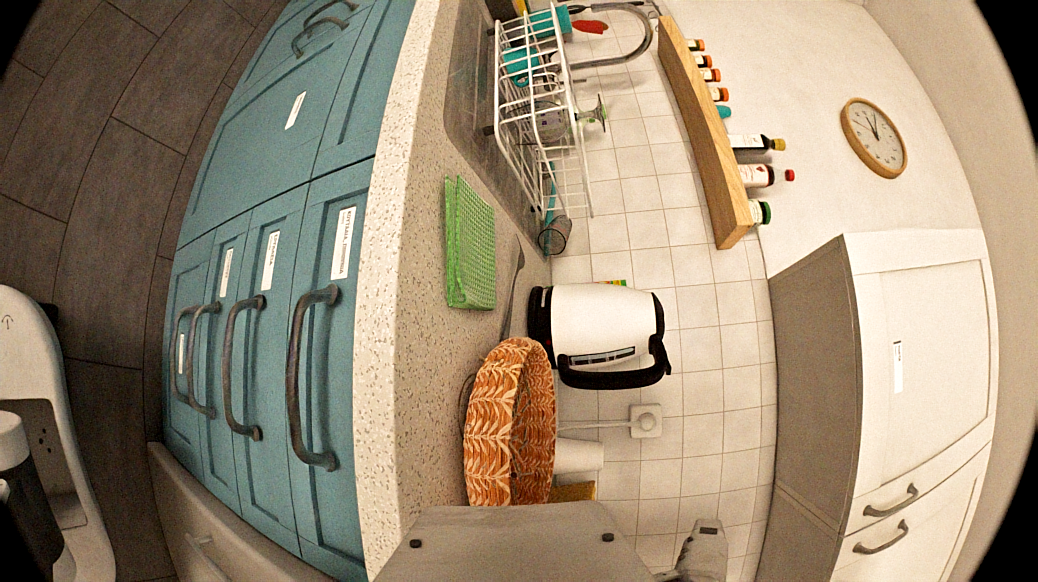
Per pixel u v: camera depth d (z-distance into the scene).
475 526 0.107
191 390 0.311
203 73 0.600
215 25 0.578
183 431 0.390
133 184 0.453
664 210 0.761
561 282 0.808
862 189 0.571
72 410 0.238
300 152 0.370
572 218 0.834
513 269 0.497
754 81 0.740
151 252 0.527
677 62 0.689
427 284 0.258
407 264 0.233
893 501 0.200
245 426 0.285
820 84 0.653
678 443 0.640
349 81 0.373
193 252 0.457
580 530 0.098
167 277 0.576
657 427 0.630
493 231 0.381
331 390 0.278
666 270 0.732
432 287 0.265
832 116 0.629
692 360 0.671
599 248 0.795
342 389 0.274
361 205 0.313
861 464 0.257
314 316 0.304
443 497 0.241
